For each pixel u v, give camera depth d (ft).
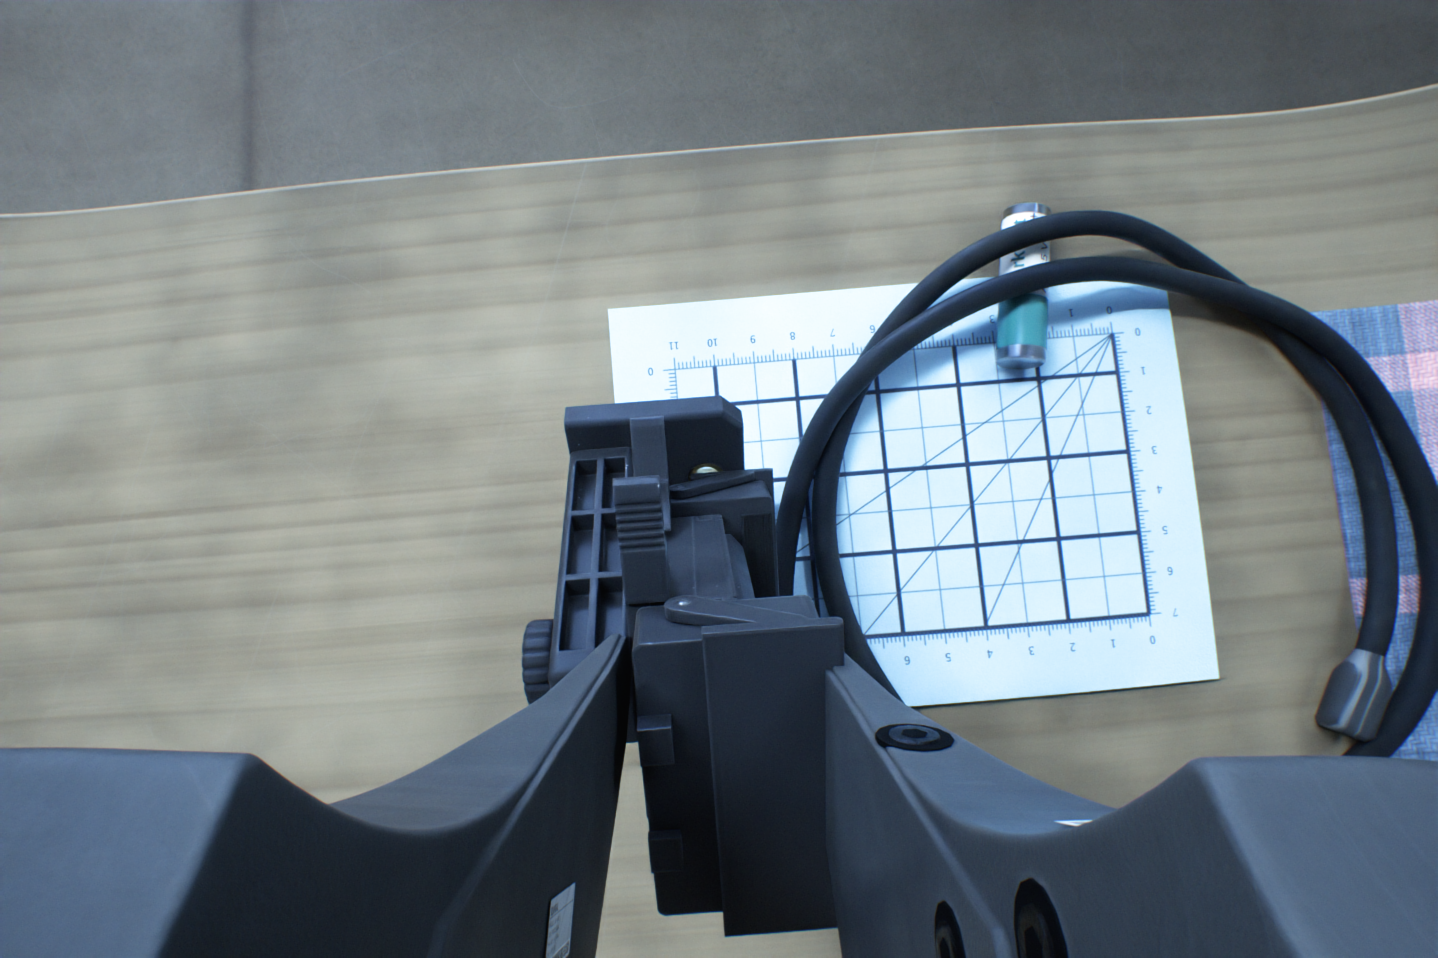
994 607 0.865
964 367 0.891
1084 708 0.863
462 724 0.870
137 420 0.907
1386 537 0.844
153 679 0.878
